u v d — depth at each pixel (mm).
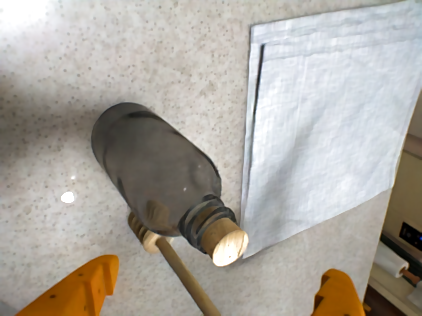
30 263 207
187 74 207
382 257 1424
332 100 279
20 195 186
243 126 248
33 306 88
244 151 259
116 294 254
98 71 179
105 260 109
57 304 89
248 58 225
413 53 313
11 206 186
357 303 89
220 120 235
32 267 208
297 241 353
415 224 1503
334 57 259
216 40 207
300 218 325
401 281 1471
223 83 223
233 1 202
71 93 177
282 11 223
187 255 276
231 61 219
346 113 296
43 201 194
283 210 309
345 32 256
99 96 185
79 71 175
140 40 184
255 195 279
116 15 172
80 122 186
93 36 171
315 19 237
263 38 221
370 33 269
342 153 319
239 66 224
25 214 192
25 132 174
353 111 300
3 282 203
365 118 314
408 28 290
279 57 231
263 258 334
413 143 1422
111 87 187
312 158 299
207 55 208
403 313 1335
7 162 175
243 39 217
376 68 291
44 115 175
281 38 229
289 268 368
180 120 218
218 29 205
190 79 209
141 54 187
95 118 189
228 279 319
